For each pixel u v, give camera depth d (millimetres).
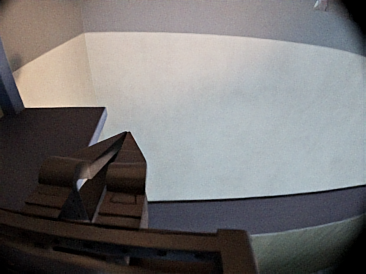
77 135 278
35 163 228
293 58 865
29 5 385
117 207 82
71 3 609
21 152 242
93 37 767
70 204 88
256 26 774
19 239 88
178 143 1150
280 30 785
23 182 203
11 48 346
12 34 343
